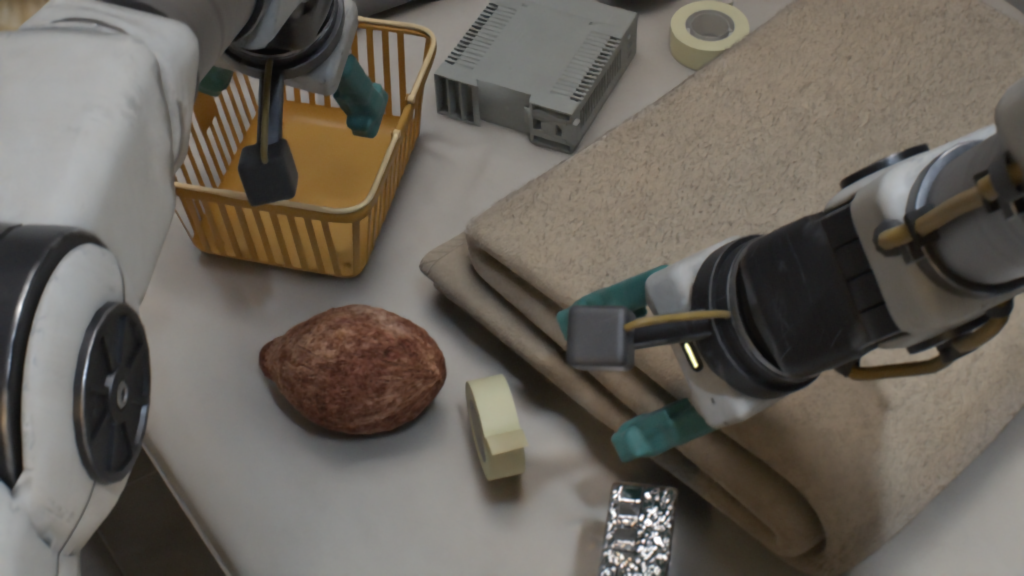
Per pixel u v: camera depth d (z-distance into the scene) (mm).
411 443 820
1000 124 384
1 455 361
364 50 1089
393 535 774
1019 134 371
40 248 389
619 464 801
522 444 751
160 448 846
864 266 539
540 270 796
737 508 724
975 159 442
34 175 427
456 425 828
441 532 774
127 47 469
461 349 872
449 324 887
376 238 928
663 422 677
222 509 800
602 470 799
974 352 730
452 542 769
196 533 1560
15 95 455
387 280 917
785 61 913
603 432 818
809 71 904
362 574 755
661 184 844
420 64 1073
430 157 999
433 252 875
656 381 749
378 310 813
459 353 869
